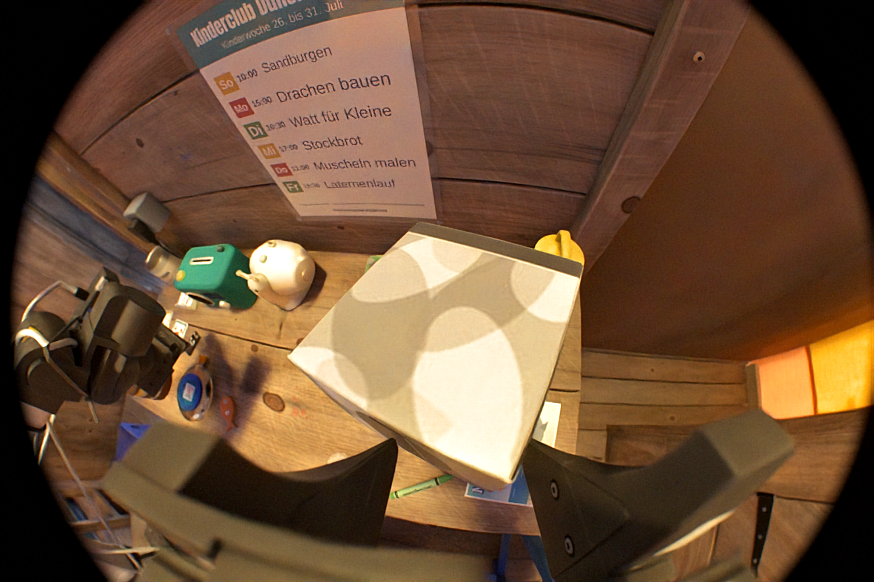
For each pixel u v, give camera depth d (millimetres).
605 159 206
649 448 648
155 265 435
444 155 248
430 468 329
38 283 518
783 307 467
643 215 353
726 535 282
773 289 411
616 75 138
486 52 147
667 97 121
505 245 164
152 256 424
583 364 1056
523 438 92
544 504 90
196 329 431
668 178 278
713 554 288
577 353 373
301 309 429
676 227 343
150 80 134
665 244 386
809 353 597
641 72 126
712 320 638
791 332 588
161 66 125
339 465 80
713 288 480
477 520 298
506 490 311
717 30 66
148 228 341
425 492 317
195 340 413
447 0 113
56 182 281
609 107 165
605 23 106
